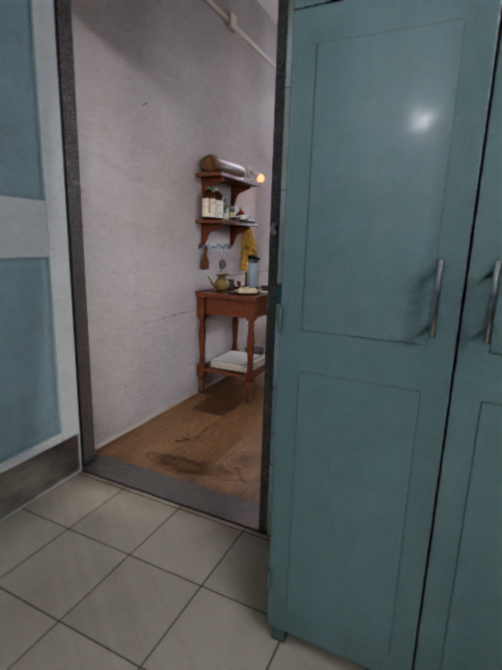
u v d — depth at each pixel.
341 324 0.924
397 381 0.896
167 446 2.316
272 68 3.655
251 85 3.352
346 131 0.848
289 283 0.961
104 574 1.424
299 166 0.904
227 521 1.711
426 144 0.792
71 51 1.750
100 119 2.036
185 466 2.117
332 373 0.955
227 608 1.307
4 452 1.643
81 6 1.867
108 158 2.110
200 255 2.974
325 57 0.841
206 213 2.825
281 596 1.130
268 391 1.519
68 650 1.159
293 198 0.922
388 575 0.982
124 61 2.130
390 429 0.918
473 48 0.736
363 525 0.987
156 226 2.505
